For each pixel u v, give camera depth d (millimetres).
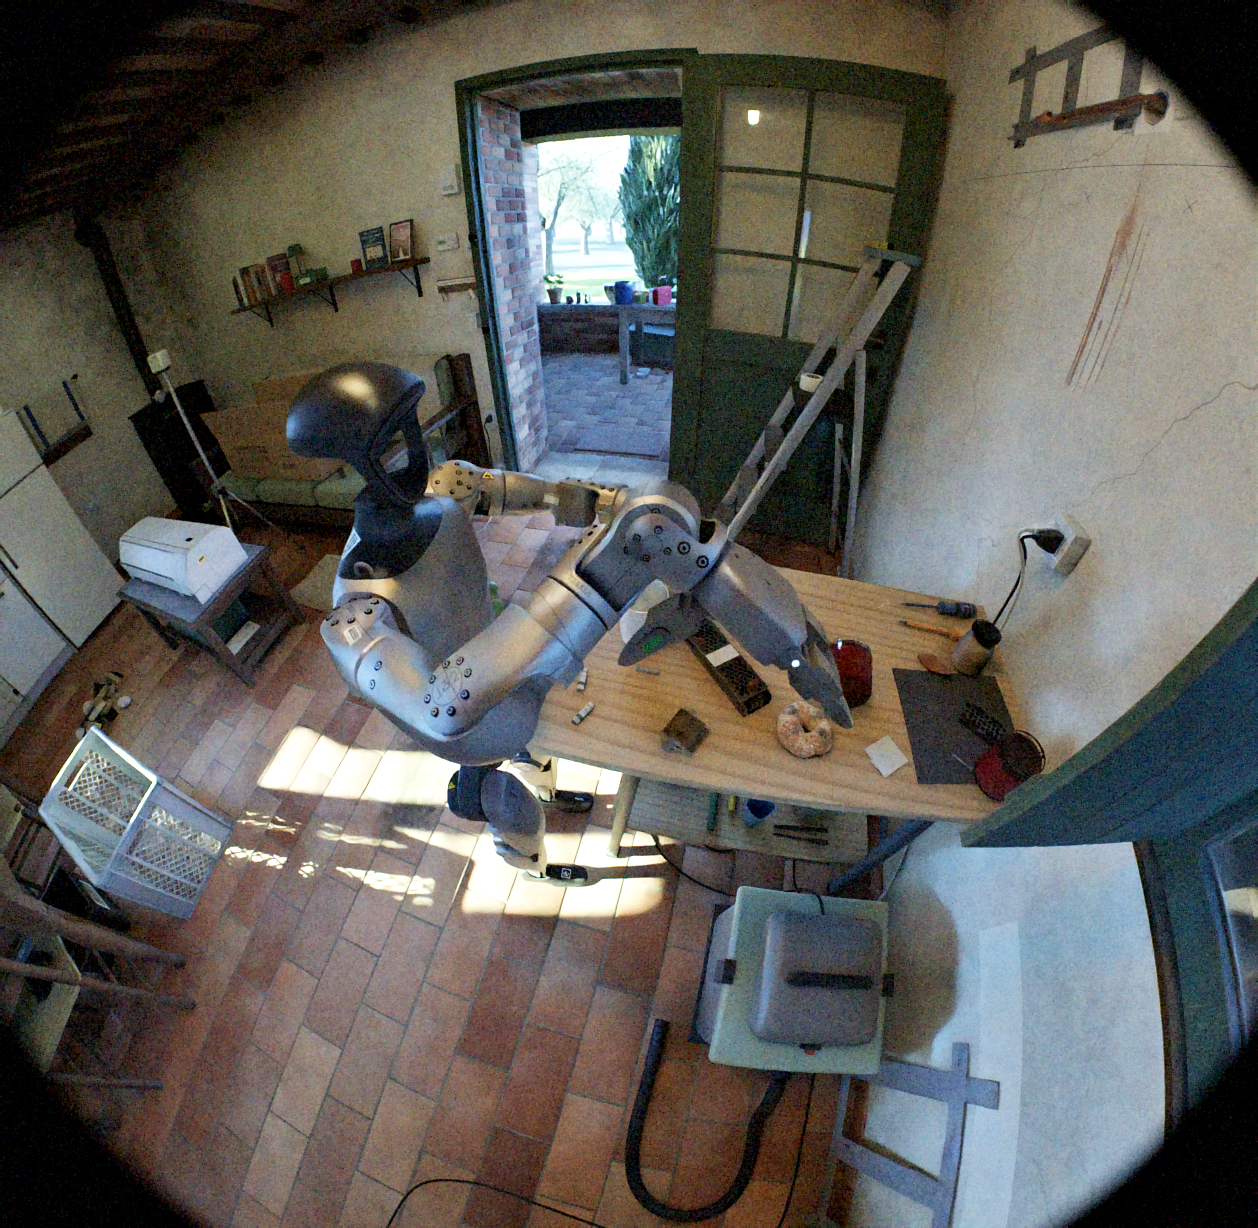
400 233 1637
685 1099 768
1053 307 609
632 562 298
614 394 3779
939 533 1179
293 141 1311
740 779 612
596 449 2986
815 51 883
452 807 693
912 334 1420
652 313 3456
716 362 1804
